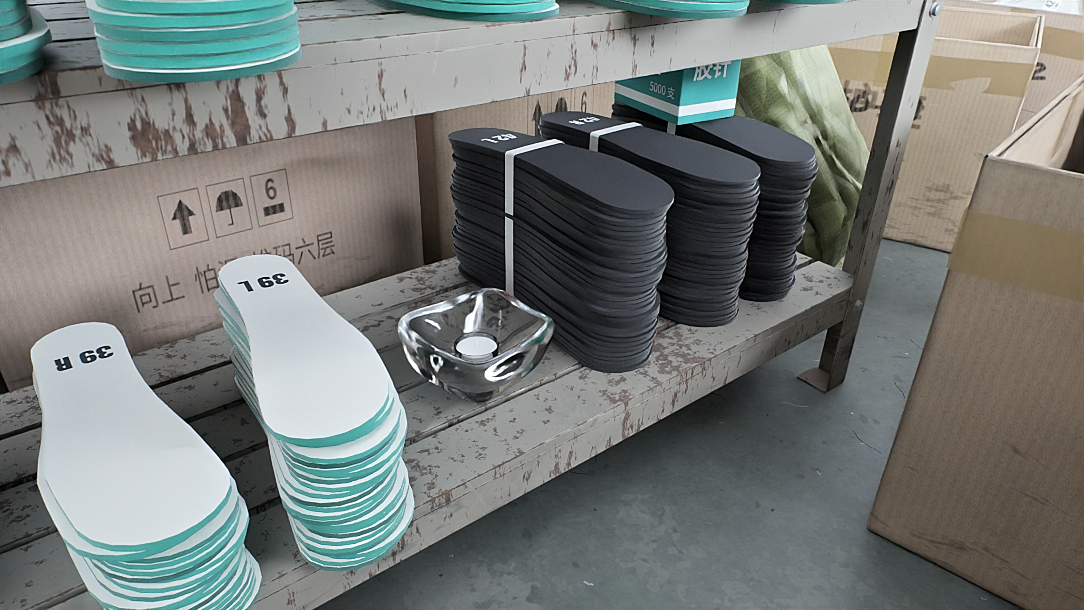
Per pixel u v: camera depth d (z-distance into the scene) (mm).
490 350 628
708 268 701
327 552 455
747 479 749
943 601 624
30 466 543
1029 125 593
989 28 1398
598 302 632
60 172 301
